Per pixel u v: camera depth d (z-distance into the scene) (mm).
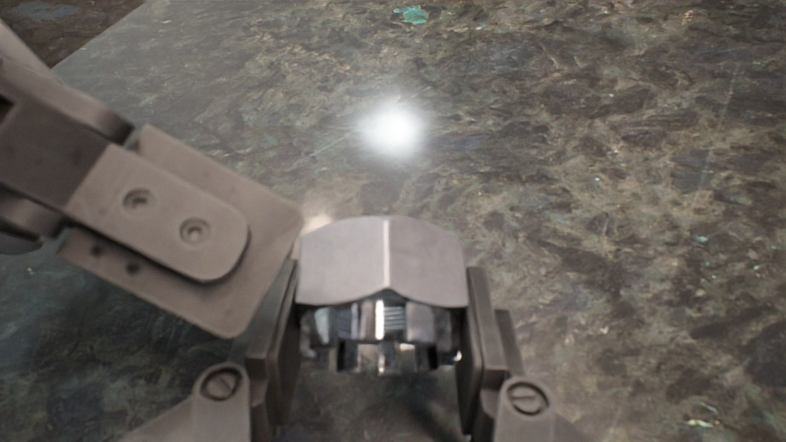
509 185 239
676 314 203
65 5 331
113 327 216
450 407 190
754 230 219
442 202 236
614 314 204
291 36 302
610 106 259
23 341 215
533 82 271
